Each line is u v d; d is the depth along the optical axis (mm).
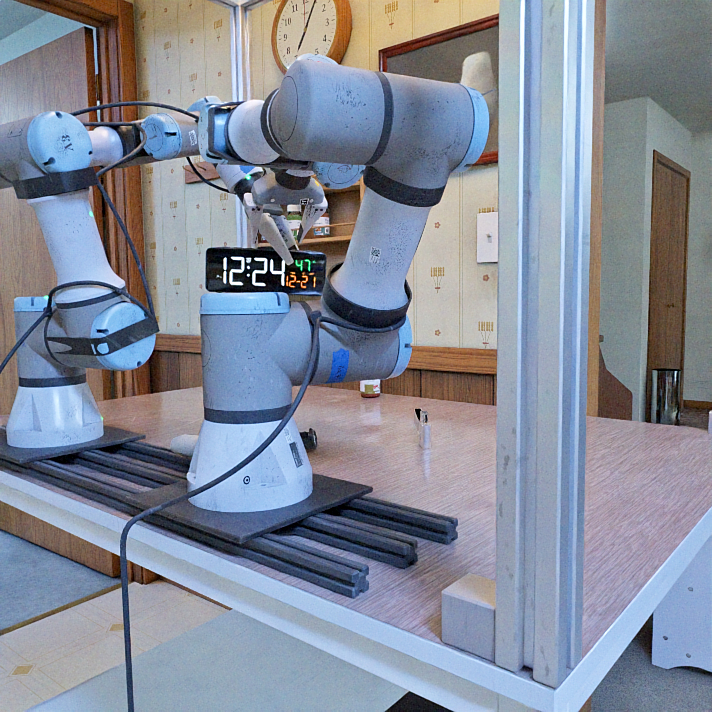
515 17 356
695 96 4607
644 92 4496
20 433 884
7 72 2610
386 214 585
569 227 353
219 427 624
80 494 752
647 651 1925
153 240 2325
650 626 2067
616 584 506
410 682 455
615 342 4857
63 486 778
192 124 934
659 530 617
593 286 1437
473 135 547
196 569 611
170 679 1432
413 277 1645
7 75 2612
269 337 621
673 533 609
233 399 618
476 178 1512
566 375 361
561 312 353
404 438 1024
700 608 1763
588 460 875
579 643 398
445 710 1127
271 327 622
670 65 3961
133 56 2271
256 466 620
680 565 631
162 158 922
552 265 354
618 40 3552
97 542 731
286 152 525
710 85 4363
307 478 650
